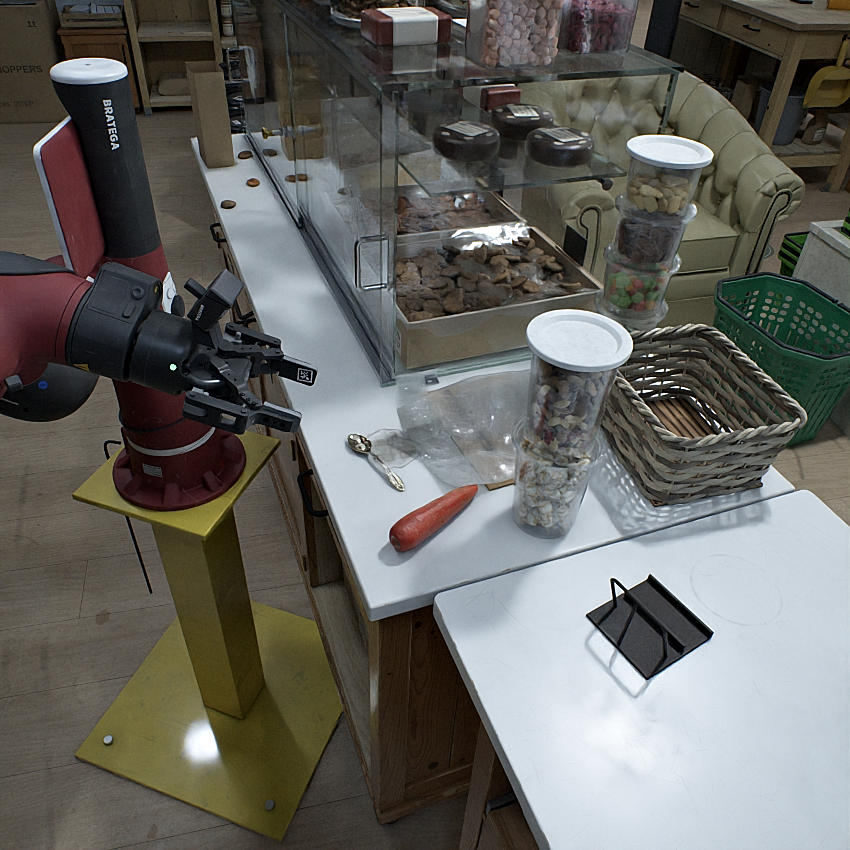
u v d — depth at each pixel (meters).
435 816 1.474
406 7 1.083
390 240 1.416
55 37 4.537
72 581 1.889
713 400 1.128
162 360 0.677
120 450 1.229
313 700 1.646
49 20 4.443
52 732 1.577
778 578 0.916
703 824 0.683
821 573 0.924
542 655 0.818
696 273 2.731
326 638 1.624
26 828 1.426
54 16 4.553
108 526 2.039
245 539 2.022
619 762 0.726
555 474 0.886
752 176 2.614
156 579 1.905
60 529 2.024
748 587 0.903
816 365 2.157
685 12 4.439
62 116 4.639
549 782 0.708
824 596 0.896
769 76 5.054
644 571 0.916
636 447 1.003
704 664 0.816
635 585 0.899
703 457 0.939
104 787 1.493
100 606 1.833
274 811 1.458
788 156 4.039
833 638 0.849
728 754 0.736
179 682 1.668
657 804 0.696
